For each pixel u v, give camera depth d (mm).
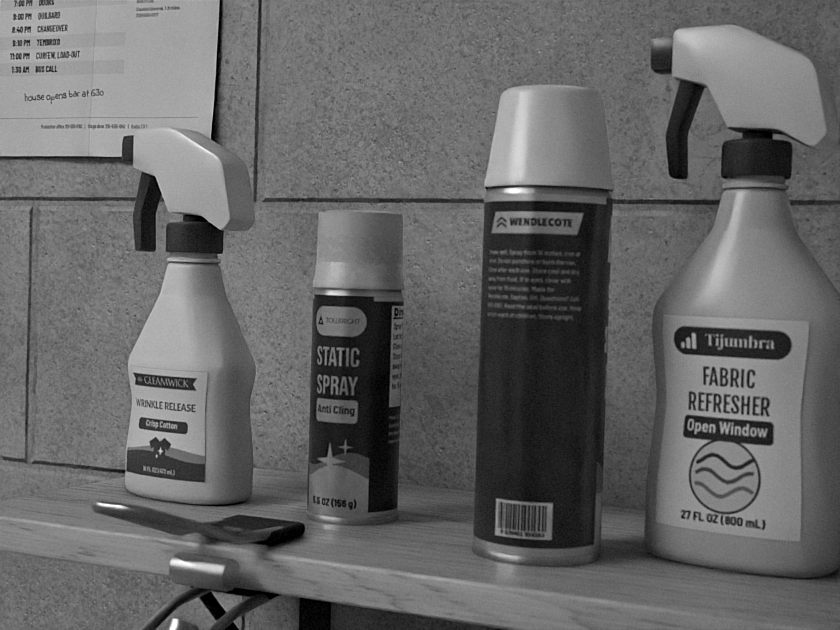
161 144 814
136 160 825
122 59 988
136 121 984
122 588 1002
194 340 790
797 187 784
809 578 644
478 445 676
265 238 943
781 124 653
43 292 1030
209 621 968
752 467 646
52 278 1026
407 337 896
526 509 653
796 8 782
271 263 941
